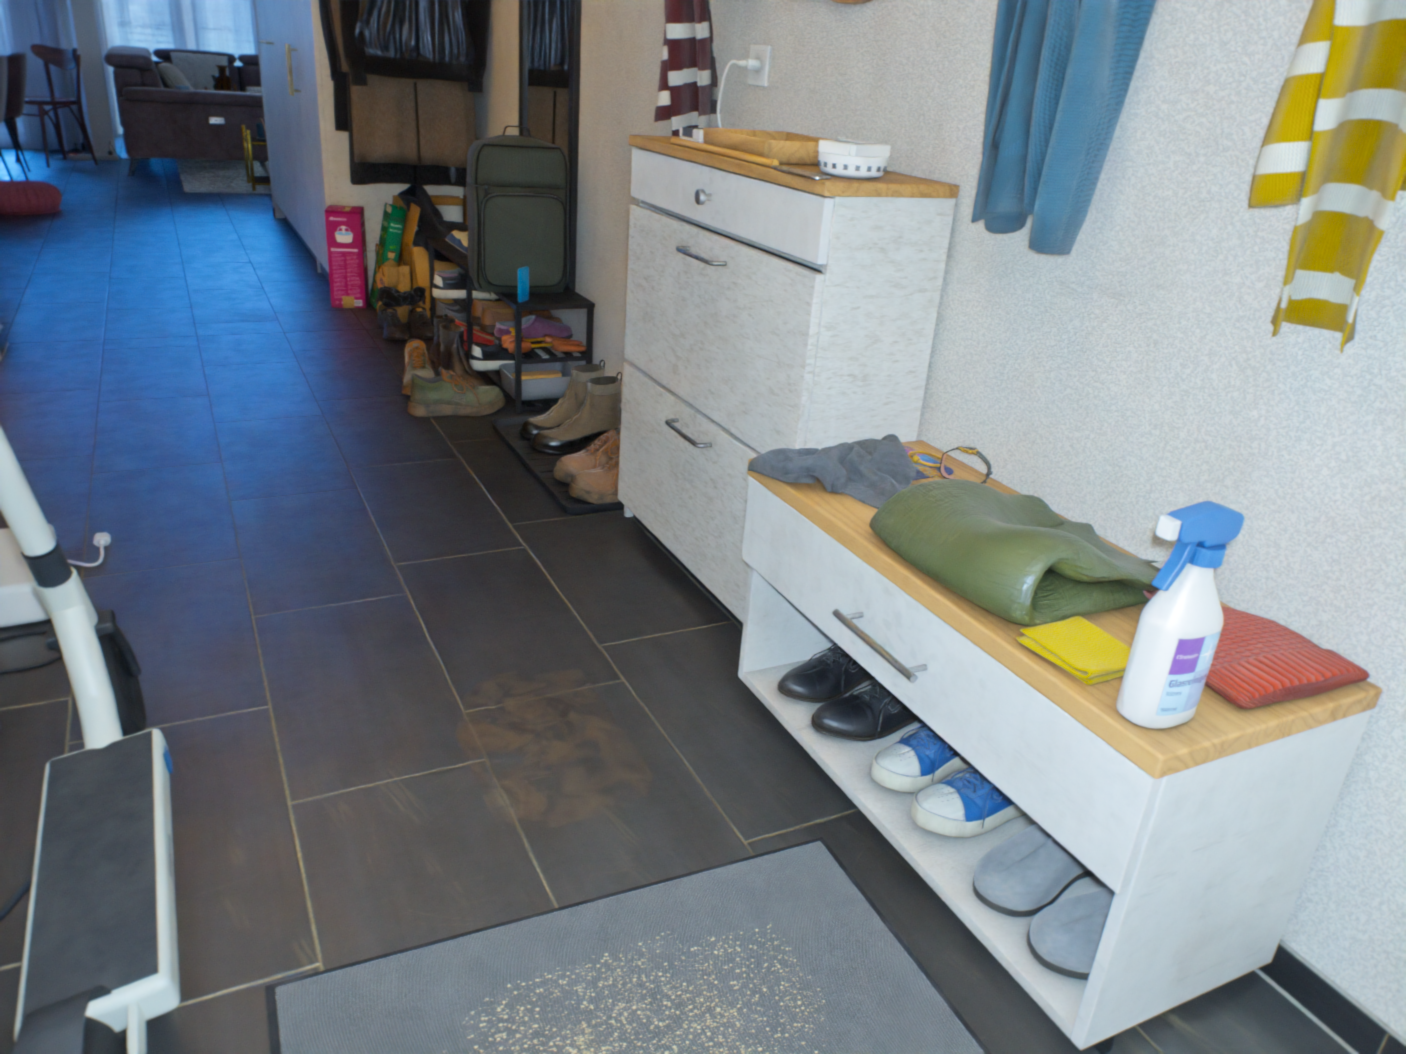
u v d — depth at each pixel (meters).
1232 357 1.354
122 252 5.166
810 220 1.702
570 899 1.451
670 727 1.841
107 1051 1.020
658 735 1.816
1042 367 1.655
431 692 1.886
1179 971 1.283
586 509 2.648
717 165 1.945
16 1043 0.935
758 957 1.370
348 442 3.003
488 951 1.346
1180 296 1.412
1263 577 1.353
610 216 3.169
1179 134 1.383
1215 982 1.345
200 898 1.404
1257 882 1.281
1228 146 1.322
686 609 2.239
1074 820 1.183
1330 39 1.073
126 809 1.346
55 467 2.687
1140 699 1.092
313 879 1.450
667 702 1.911
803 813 1.654
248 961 1.315
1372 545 1.221
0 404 3.080
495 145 3.164
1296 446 1.290
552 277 3.340
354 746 1.727
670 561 2.447
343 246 4.358
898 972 1.364
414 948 1.350
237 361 3.643
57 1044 0.930
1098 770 1.141
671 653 2.069
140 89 7.444
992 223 1.620
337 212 4.299
